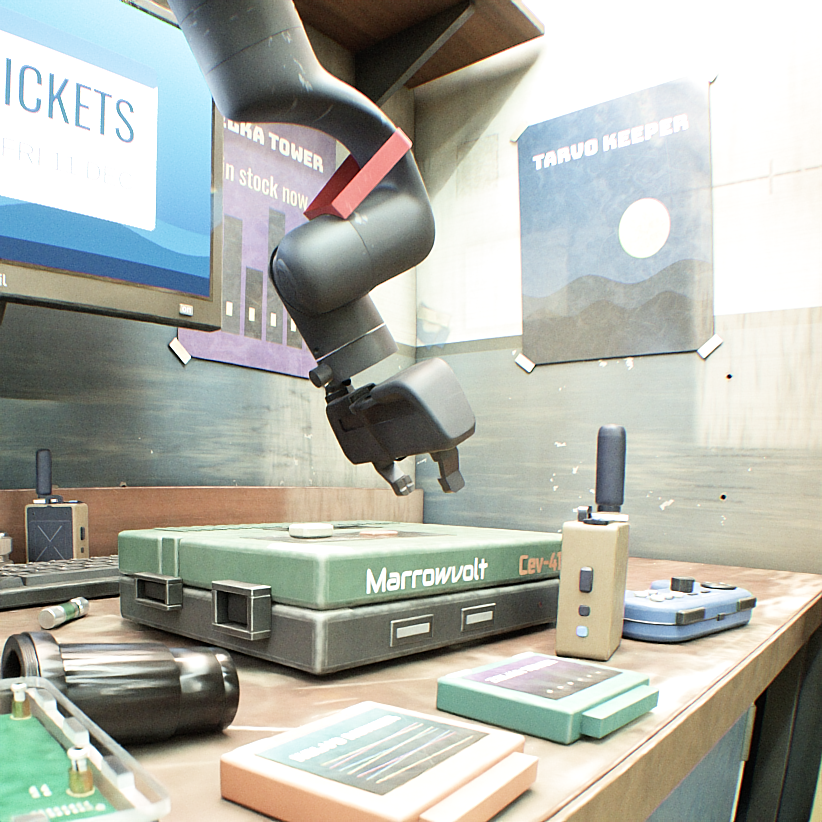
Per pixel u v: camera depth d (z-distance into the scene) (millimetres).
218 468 986
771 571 860
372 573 342
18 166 553
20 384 773
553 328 1062
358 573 336
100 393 845
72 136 581
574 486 1079
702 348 905
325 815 182
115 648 242
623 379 997
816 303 795
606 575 366
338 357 639
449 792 184
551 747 248
